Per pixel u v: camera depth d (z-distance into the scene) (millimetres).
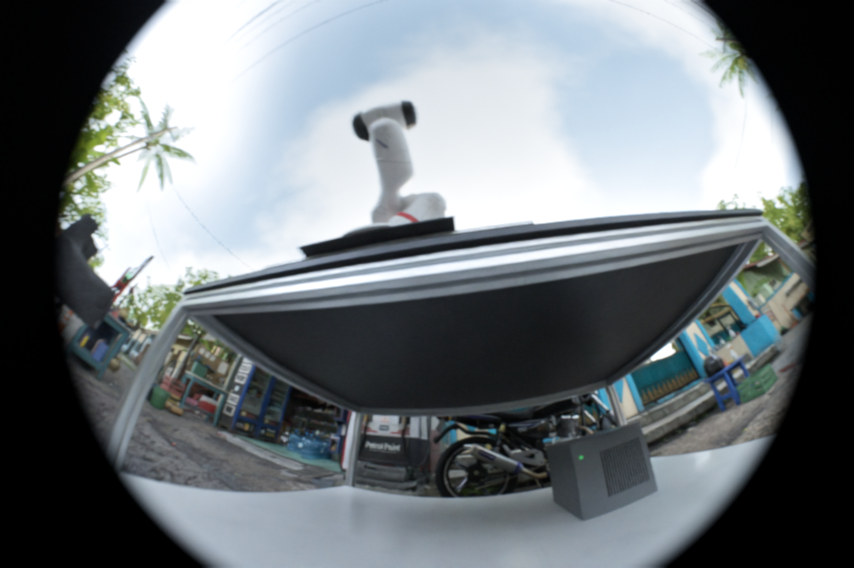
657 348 621
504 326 443
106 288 378
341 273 303
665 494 195
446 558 222
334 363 622
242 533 141
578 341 530
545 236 278
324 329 460
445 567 187
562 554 162
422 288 288
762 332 1099
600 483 334
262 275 334
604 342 561
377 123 498
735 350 1642
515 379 745
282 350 585
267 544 145
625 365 841
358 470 1459
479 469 1102
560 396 1046
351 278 288
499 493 952
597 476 354
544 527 302
